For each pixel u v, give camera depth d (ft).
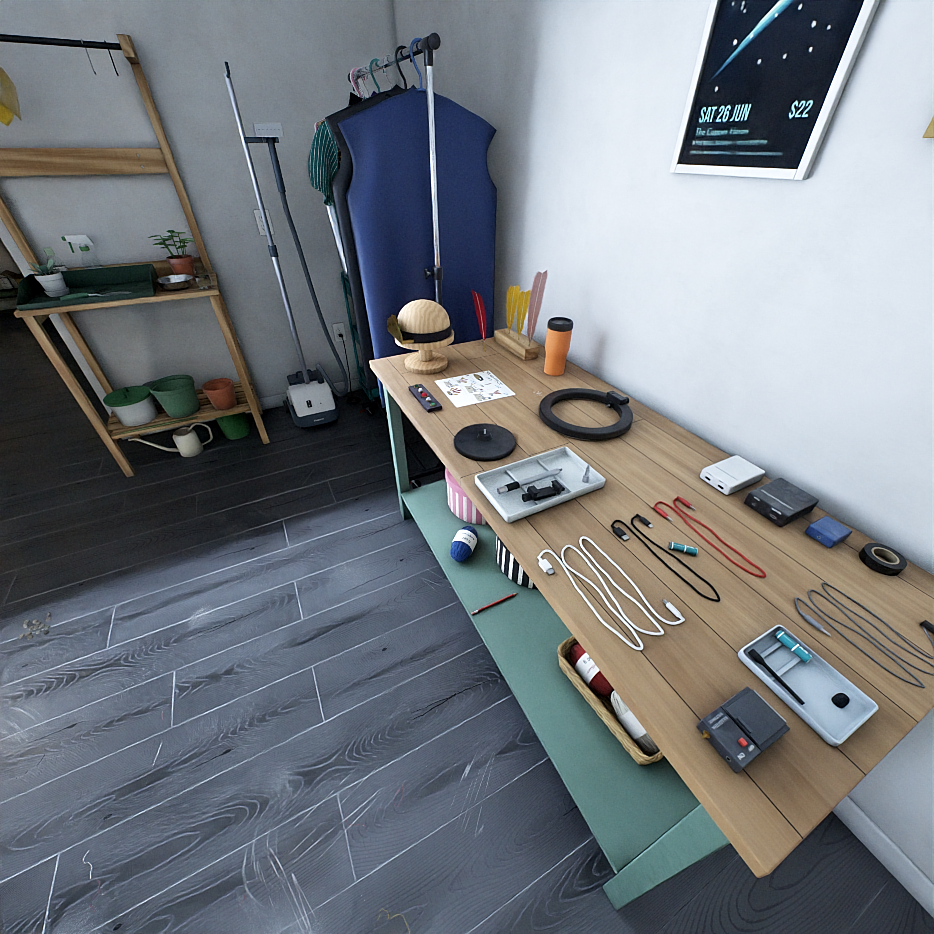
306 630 4.858
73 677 4.421
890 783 3.090
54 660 4.566
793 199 2.627
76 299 5.556
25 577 5.438
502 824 3.476
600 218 4.017
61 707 4.186
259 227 7.151
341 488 6.869
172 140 6.128
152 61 5.640
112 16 5.294
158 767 3.785
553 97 4.116
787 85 2.482
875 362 2.493
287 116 6.556
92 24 5.258
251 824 3.470
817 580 2.431
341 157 4.541
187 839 3.394
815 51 2.333
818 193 2.510
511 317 5.093
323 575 5.480
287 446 7.820
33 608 5.076
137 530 6.107
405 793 3.640
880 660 2.053
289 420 8.559
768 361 3.026
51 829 3.441
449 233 5.008
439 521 5.497
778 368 2.980
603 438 3.555
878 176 2.264
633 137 3.477
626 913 3.075
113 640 4.752
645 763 3.260
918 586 2.400
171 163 6.103
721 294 3.192
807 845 3.378
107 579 5.418
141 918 3.047
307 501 6.616
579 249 4.374
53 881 3.200
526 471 3.215
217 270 7.224
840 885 3.195
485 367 4.750
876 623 2.213
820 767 1.698
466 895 3.146
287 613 5.034
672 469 3.262
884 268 2.345
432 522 5.482
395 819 3.499
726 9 2.644
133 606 5.103
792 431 3.014
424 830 3.444
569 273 4.608
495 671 4.487
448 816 3.516
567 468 3.246
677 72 3.029
